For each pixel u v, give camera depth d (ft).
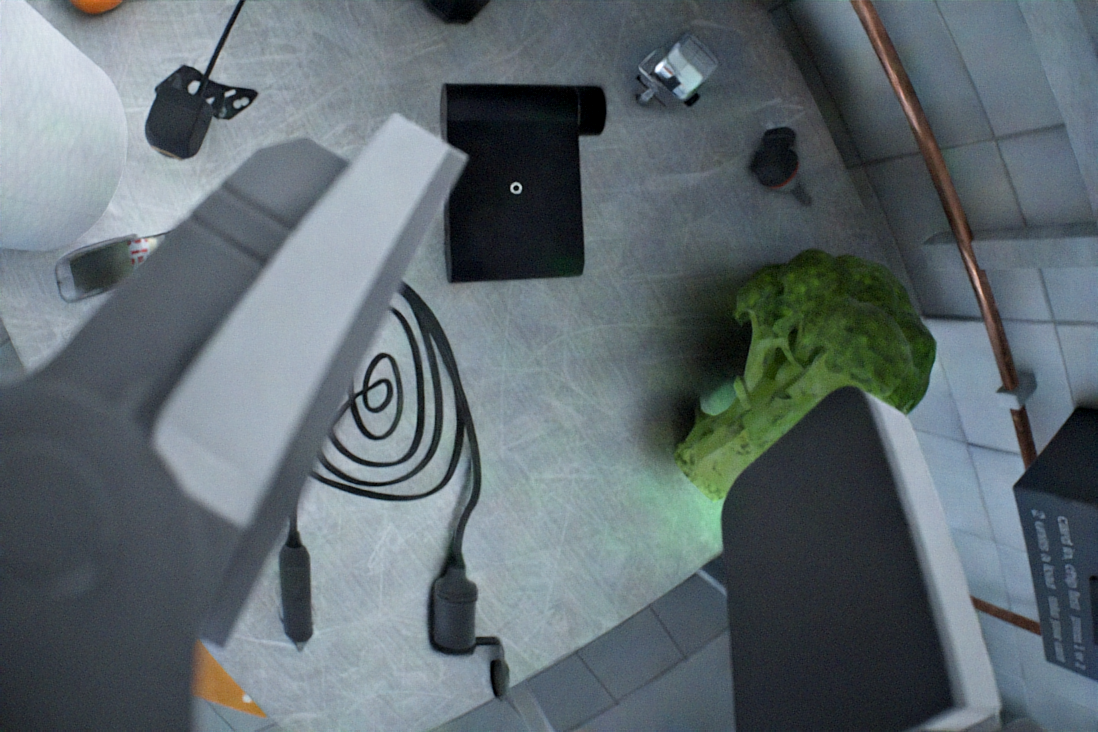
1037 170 1.377
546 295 1.434
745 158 1.603
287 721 1.174
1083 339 1.437
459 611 1.245
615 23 1.514
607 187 1.489
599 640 4.694
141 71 1.175
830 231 1.674
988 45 1.342
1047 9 1.052
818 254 1.303
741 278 1.584
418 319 1.337
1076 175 1.280
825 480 0.202
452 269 1.278
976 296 1.596
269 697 1.168
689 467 1.346
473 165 1.297
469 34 1.407
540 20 1.458
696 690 2.807
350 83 1.323
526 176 1.329
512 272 1.321
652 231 1.517
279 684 1.181
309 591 1.187
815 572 0.181
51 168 0.826
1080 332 1.439
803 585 0.182
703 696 2.740
